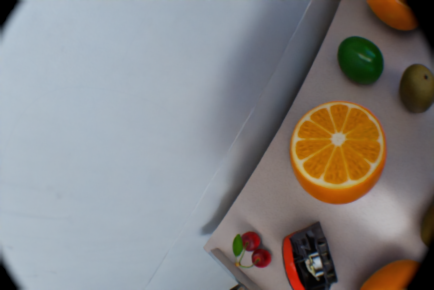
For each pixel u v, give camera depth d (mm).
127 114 154
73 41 100
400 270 106
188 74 172
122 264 237
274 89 267
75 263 180
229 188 314
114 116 147
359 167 147
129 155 173
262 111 272
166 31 139
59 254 160
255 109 260
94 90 127
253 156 314
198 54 168
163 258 296
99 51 116
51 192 133
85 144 140
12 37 68
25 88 90
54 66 99
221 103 216
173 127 190
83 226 170
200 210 292
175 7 133
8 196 104
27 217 122
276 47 228
